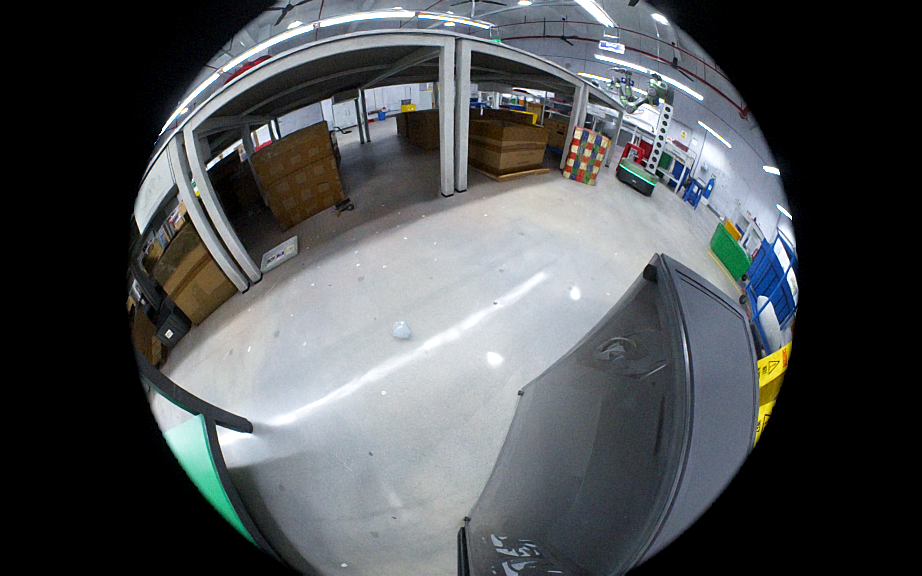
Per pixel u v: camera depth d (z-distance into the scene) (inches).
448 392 18.98
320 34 81.82
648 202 56.44
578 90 38.41
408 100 188.09
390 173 54.60
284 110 48.86
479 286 27.76
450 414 17.52
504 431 16.36
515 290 27.43
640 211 48.85
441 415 17.42
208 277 18.40
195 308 16.95
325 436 14.43
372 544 6.49
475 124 45.99
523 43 171.91
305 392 17.16
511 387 19.31
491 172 51.78
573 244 34.40
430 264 30.20
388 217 38.42
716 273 32.77
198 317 18.00
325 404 16.76
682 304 3.32
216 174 34.95
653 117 117.30
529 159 52.46
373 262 30.36
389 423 16.50
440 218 38.00
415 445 15.28
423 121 61.87
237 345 18.75
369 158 68.05
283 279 27.79
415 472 13.44
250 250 33.49
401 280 28.17
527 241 34.22
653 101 36.81
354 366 20.06
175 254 9.66
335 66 21.89
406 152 70.00
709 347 2.48
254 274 25.71
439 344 22.39
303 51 8.57
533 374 20.14
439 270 29.47
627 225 41.40
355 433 15.32
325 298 25.75
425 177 51.42
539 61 26.94
